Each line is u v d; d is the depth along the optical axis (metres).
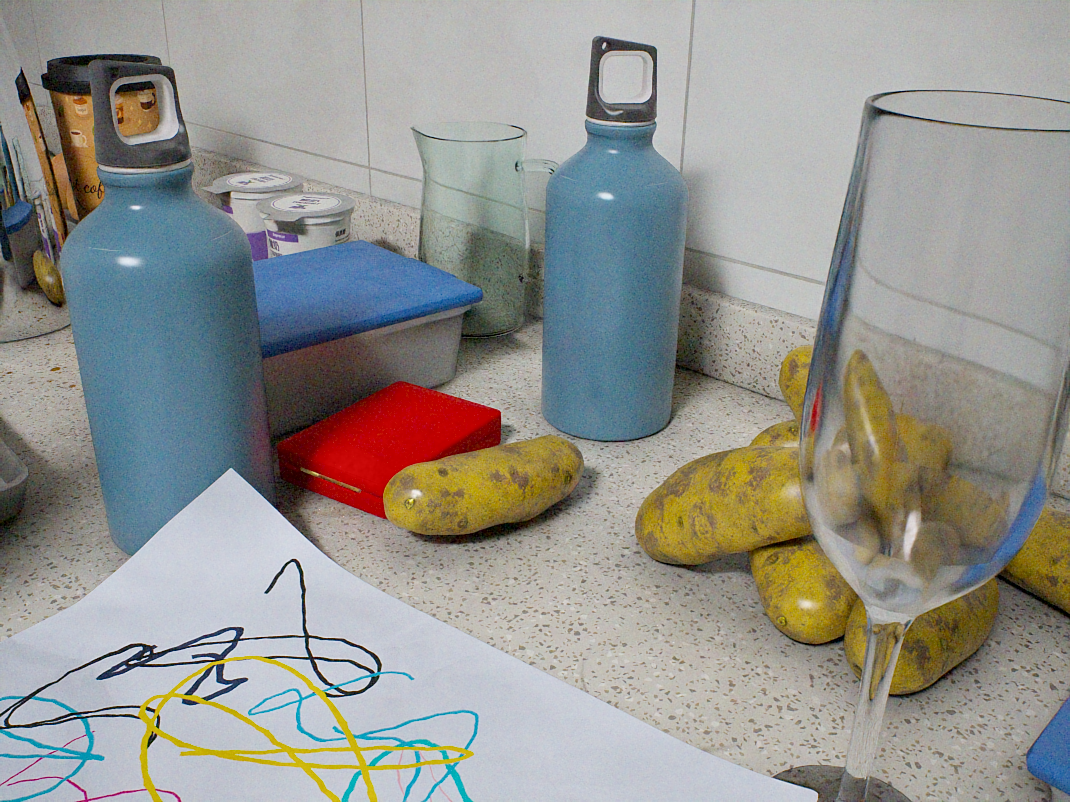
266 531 0.430
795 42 0.539
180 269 0.381
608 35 0.619
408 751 0.336
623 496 0.491
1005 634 0.400
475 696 0.361
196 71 0.947
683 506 0.409
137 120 0.675
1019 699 0.366
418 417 0.510
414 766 0.330
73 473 0.501
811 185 0.557
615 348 0.518
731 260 0.607
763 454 0.393
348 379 0.610
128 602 0.406
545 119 0.674
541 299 0.701
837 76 0.529
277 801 0.315
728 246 0.606
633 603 0.414
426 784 0.323
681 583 0.427
